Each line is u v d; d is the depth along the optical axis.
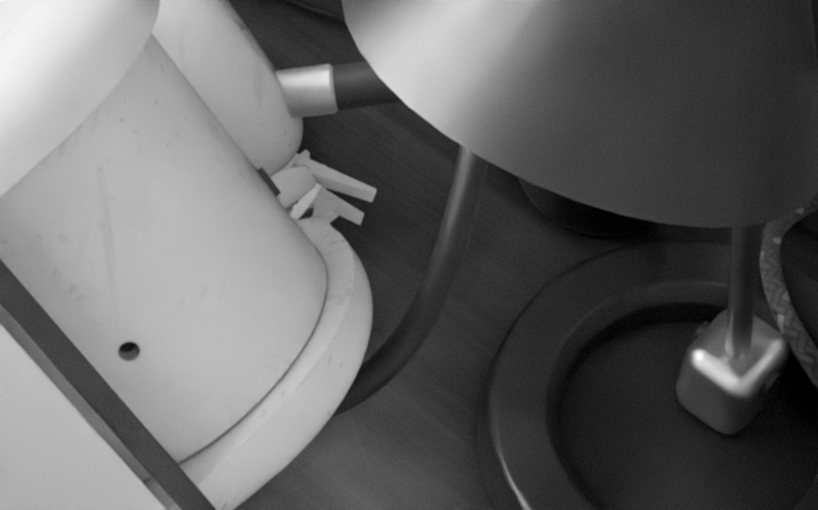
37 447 0.338
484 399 0.699
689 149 0.345
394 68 0.353
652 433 0.703
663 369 0.717
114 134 0.340
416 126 0.782
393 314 0.735
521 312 0.709
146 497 0.350
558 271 0.746
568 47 0.341
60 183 0.335
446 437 0.708
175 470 0.350
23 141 0.323
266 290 0.364
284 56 0.800
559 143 0.341
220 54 0.403
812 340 0.702
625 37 0.340
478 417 0.704
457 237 0.417
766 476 0.694
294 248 0.376
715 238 0.754
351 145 0.777
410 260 0.748
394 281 0.743
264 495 0.695
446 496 0.695
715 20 0.343
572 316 0.706
